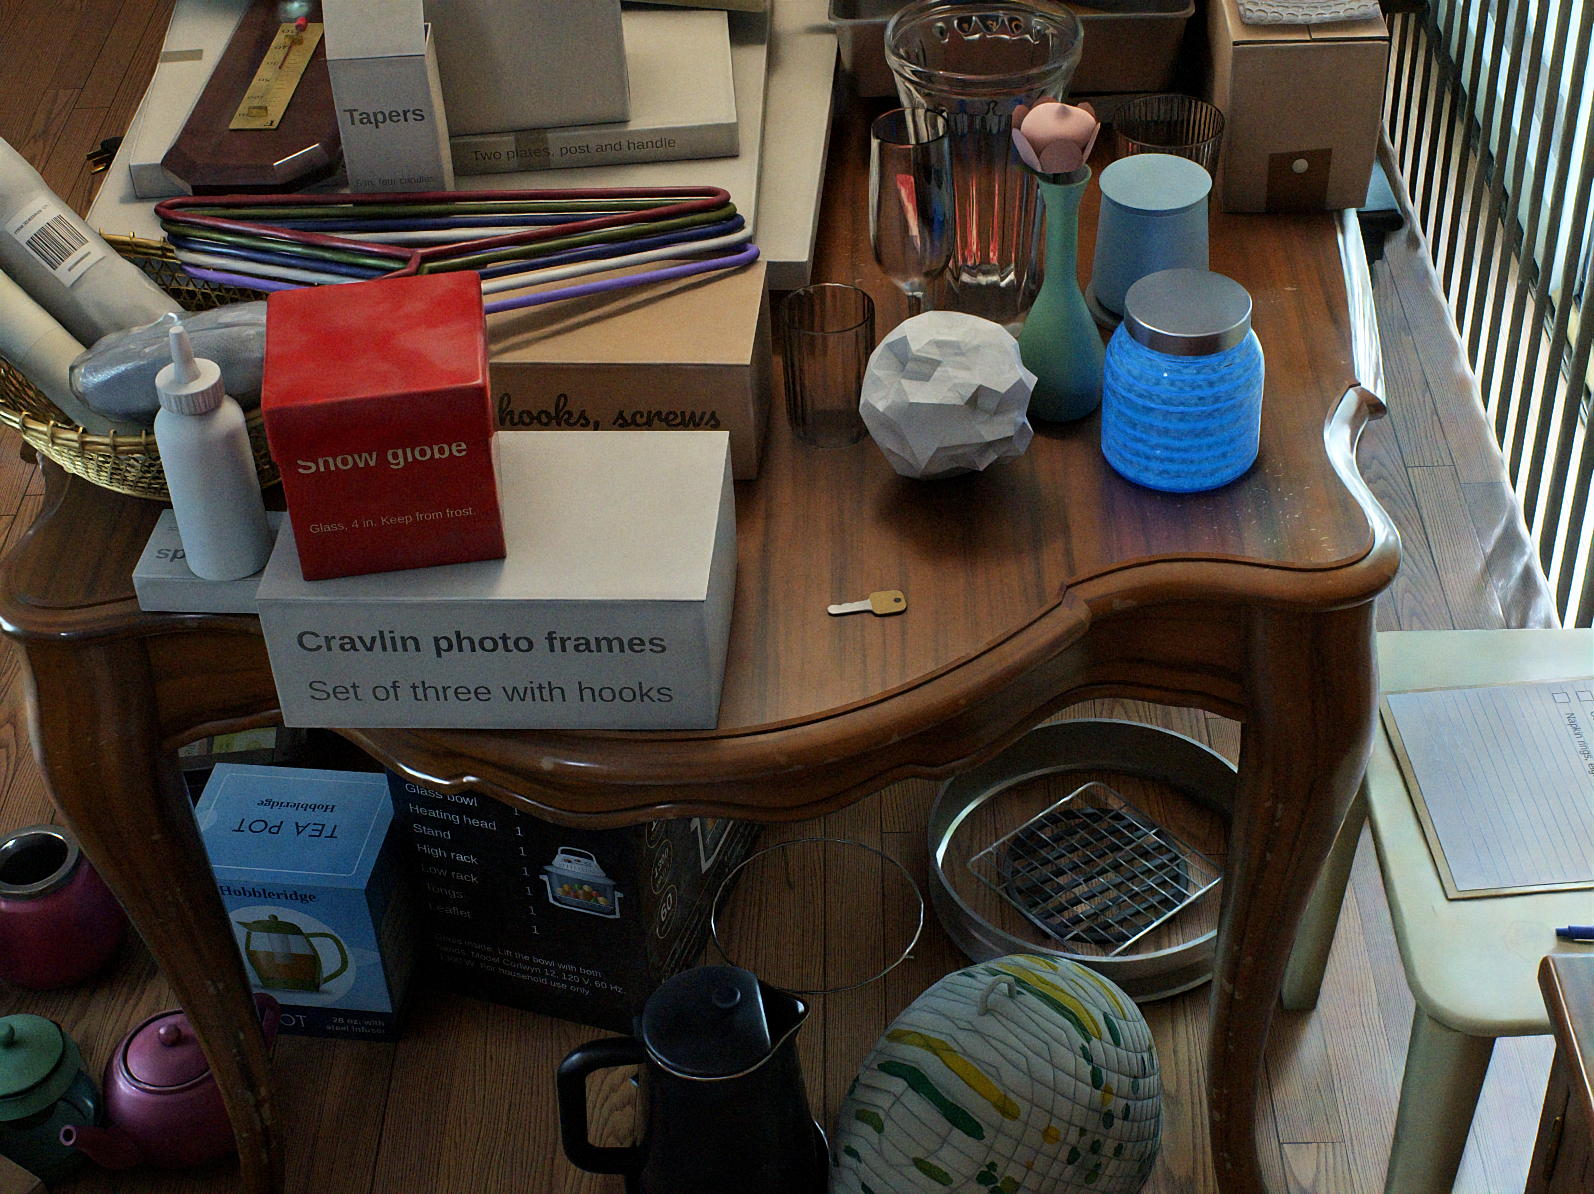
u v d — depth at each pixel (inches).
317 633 59.44
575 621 58.73
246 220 73.30
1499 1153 86.22
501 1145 88.41
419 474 57.76
